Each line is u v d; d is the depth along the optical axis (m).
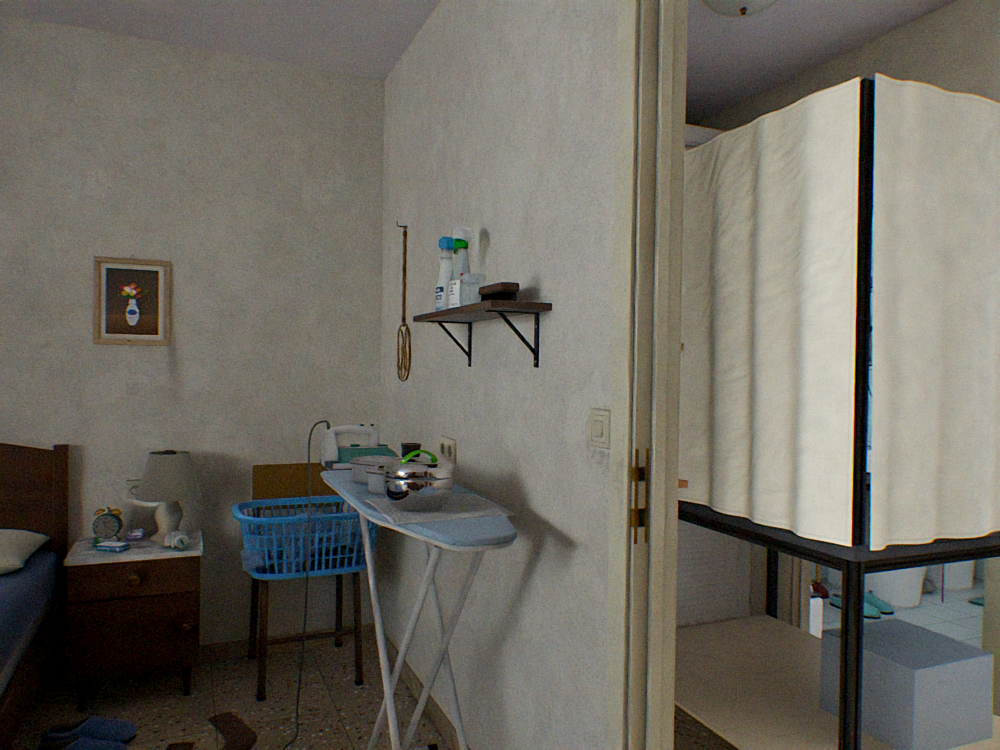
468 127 2.247
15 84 2.674
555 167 1.711
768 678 2.343
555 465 1.698
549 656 1.717
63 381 2.752
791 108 1.686
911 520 1.563
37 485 2.685
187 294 2.917
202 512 2.954
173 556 2.570
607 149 1.499
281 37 2.810
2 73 2.657
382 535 3.184
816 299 1.601
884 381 1.519
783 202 1.708
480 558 1.661
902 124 1.542
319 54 2.958
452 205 2.377
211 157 2.943
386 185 3.174
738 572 3.292
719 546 3.252
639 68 1.395
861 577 1.561
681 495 2.053
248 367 3.014
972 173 1.611
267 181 3.030
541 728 1.752
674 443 1.434
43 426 2.729
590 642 1.544
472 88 2.218
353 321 3.183
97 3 2.566
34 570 2.414
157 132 2.863
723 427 1.880
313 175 3.104
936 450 1.605
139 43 2.832
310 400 3.116
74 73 2.747
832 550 1.593
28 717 2.474
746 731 1.995
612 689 1.441
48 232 2.724
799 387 1.638
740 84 3.199
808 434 1.610
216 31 2.768
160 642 2.565
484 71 2.129
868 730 1.985
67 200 2.746
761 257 1.755
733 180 1.863
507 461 1.952
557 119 1.704
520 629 1.867
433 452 2.537
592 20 1.560
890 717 1.923
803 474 1.619
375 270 3.217
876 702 1.963
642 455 1.405
